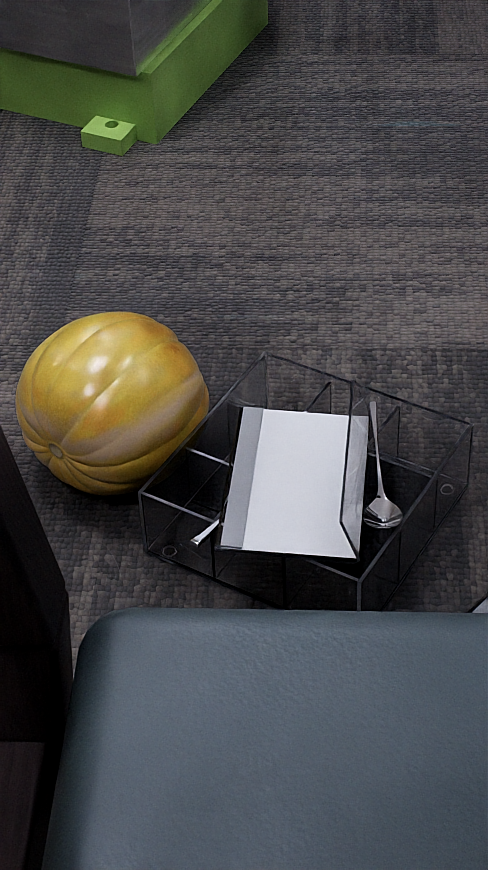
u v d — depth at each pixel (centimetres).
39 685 50.5
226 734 46.6
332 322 135.9
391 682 47.8
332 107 162.0
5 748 52.2
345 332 134.9
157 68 153.7
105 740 46.7
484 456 122.9
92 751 46.5
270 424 116.3
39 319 137.8
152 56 154.2
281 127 159.5
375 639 49.1
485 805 44.5
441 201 148.8
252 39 172.9
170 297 139.4
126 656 49.0
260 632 49.5
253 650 48.9
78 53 153.6
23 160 156.8
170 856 43.6
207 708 47.4
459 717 46.8
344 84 165.3
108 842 44.0
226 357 133.0
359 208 148.5
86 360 112.8
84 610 112.7
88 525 118.9
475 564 114.6
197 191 151.6
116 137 155.9
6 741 52.4
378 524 109.0
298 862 43.4
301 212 148.3
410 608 111.7
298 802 44.8
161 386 113.4
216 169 154.3
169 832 44.2
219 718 47.1
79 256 144.5
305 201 149.7
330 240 144.9
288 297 138.8
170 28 156.2
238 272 141.8
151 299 139.3
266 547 106.7
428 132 157.8
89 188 152.7
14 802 50.6
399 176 152.2
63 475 117.0
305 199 149.9
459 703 47.1
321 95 163.9
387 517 109.7
